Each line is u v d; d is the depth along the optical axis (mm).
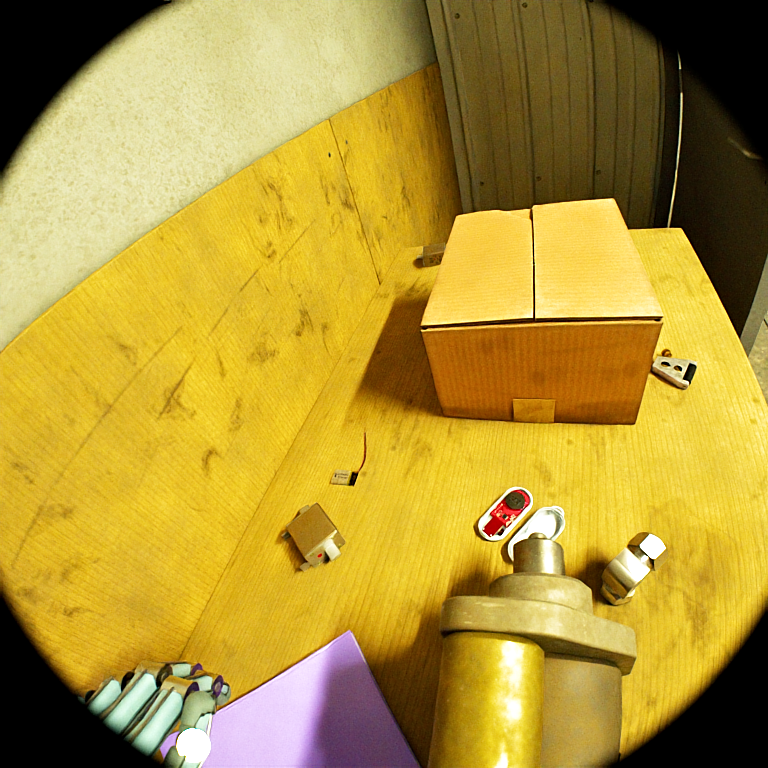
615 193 1404
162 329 365
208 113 406
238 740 298
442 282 471
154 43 325
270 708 315
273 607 395
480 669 180
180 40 353
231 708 321
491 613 197
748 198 717
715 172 901
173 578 378
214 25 391
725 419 405
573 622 191
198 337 407
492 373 439
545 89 1231
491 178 1516
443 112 1312
